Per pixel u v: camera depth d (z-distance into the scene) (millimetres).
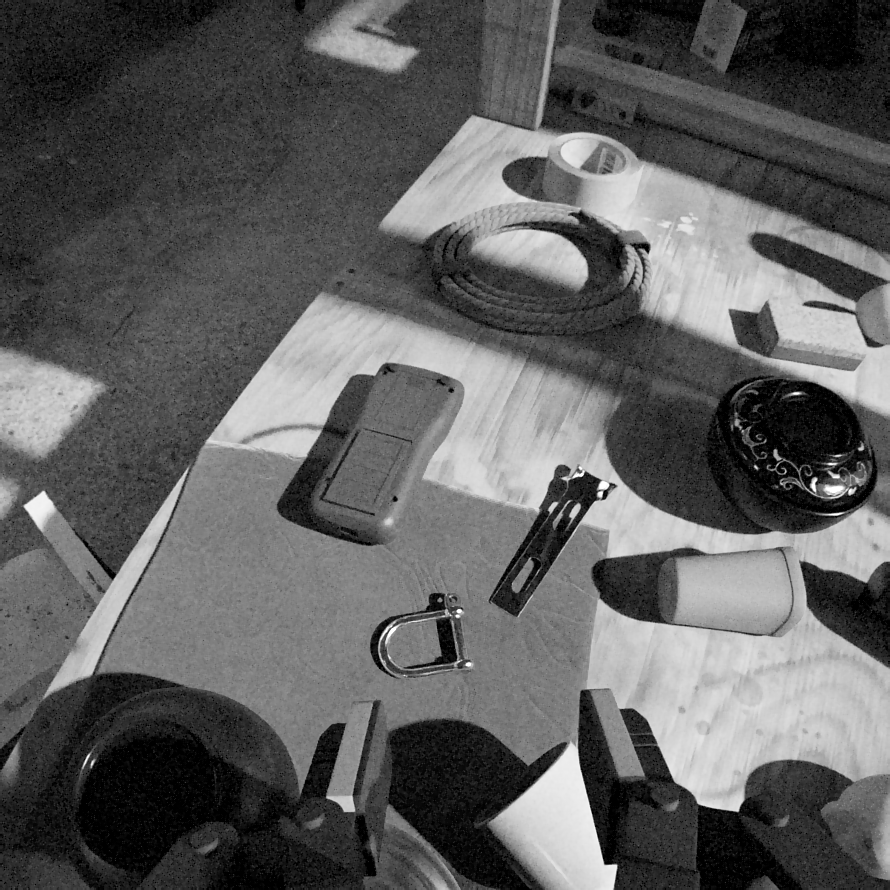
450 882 222
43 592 1061
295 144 2284
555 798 349
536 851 350
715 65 844
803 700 477
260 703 442
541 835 347
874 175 729
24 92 2302
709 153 755
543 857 349
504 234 649
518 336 589
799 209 725
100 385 1766
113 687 436
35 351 1803
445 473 523
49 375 1770
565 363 581
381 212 2142
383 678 456
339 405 542
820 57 863
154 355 1820
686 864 95
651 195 704
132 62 2437
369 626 469
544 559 493
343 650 461
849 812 400
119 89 2358
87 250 1985
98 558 1233
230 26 2600
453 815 426
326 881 90
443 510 508
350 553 489
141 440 1700
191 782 330
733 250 676
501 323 580
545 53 655
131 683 438
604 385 574
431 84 2526
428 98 2478
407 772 434
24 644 1031
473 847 419
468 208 663
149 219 2063
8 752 639
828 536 535
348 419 537
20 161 2144
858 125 821
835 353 596
